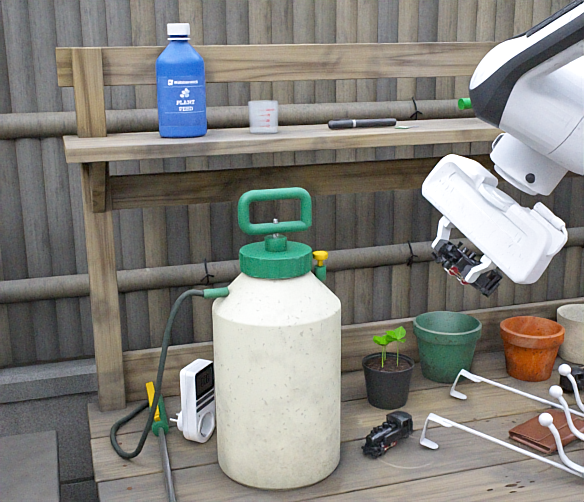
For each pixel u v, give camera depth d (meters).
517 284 1.837
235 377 1.083
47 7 1.397
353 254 1.676
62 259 1.511
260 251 1.099
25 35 1.399
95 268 1.290
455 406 1.358
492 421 1.305
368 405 1.366
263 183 1.353
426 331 1.422
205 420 1.267
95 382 1.548
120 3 1.430
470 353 1.439
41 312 1.525
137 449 1.156
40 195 1.474
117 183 1.281
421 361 1.472
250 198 1.073
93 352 1.575
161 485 1.128
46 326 1.534
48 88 1.429
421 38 1.617
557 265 1.851
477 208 1.006
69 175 1.484
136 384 1.385
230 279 1.610
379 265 1.709
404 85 1.629
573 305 1.594
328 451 1.128
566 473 1.146
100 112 1.232
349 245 1.682
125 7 1.436
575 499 1.081
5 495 1.128
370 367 1.354
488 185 1.016
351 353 1.495
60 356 1.565
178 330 1.617
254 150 1.195
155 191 1.303
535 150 0.882
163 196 1.309
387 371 1.333
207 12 1.480
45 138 1.451
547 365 1.440
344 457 1.198
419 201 1.706
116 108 1.476
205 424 1.266
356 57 1.355
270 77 1.320
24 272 1.501
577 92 0.822
